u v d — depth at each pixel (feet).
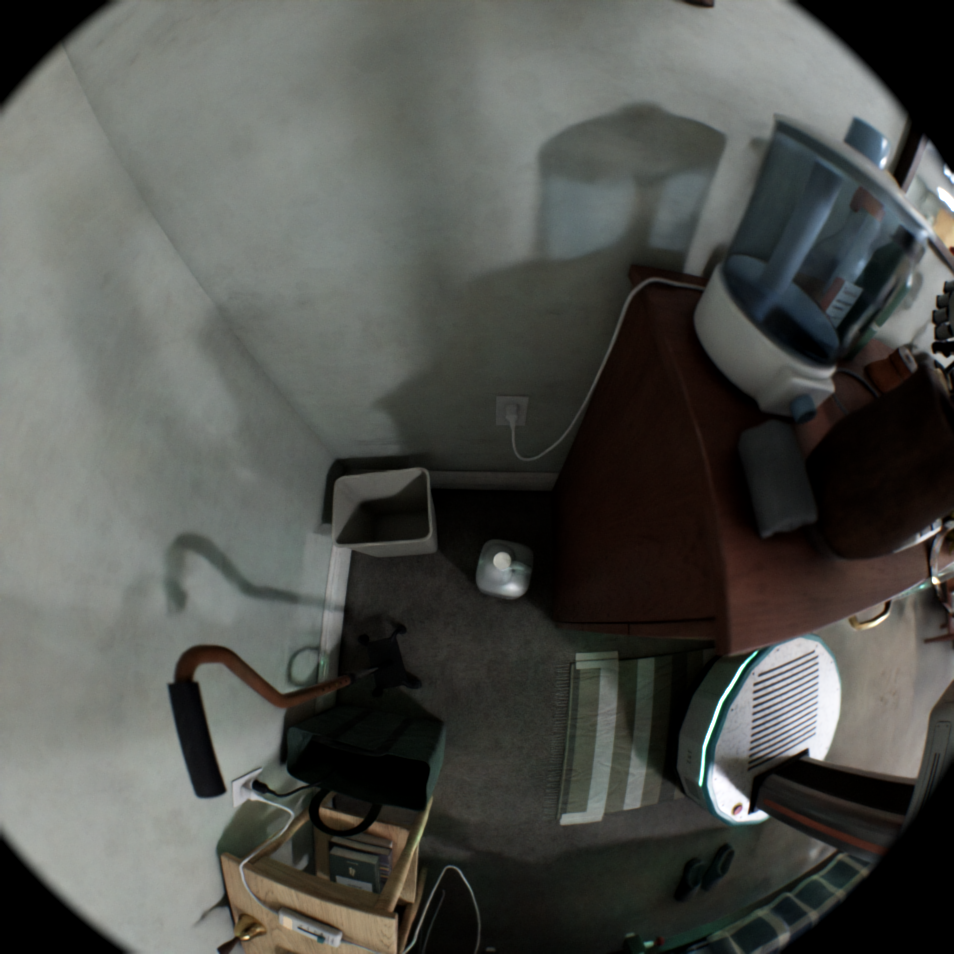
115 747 0.699
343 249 1.327
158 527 1.285
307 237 1.250
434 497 3.878
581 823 2.168
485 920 1.603
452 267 1.421
